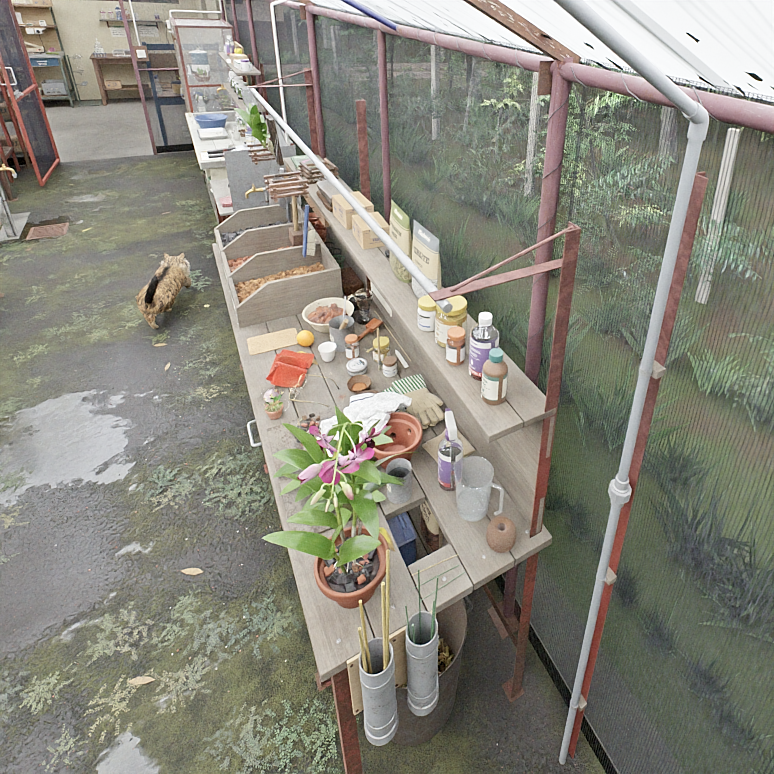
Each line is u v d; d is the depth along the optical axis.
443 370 1.386
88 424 2.790
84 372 3.144
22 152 6.286
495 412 1.259
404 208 2.337
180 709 1.736
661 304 0.944
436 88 1.835
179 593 2.060
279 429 1.750
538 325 1.456
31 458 2.576
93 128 7.864
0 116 5.812
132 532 2.270
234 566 2.167
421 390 1.929
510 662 1.921
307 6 2.974
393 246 1.156
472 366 1.343
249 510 2.399
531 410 1.274
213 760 1.629
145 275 4.181
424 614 1.241
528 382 1.365
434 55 1.801
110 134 7.637
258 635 1.946
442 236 2.025
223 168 4.352
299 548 1.146
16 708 1.711
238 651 1.896
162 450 2.669
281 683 1.818
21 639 1.885
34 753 1.617
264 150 2.644
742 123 0.820
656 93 0.948
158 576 2.112
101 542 2.222
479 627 2.020
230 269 2.609
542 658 1.914
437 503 1.547
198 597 2.051
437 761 1.661
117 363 3.234
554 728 1.756
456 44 1.552
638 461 1.137
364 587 1.210
